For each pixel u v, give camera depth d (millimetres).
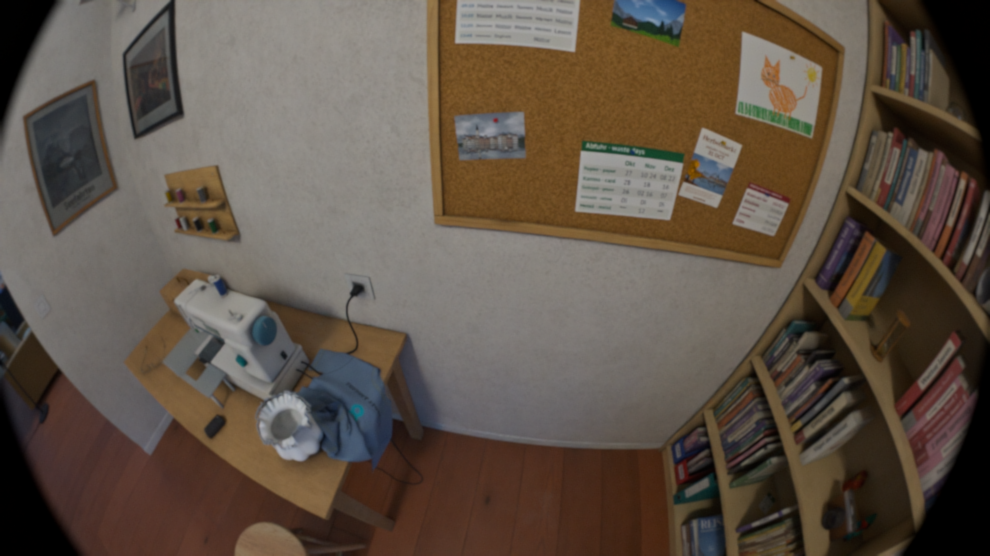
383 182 652
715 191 513
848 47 220
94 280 608
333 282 872
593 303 750
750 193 493
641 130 487
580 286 726
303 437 519
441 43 456
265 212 762
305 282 902
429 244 729
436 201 638
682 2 329
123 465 602
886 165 251
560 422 1137
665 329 763
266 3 409
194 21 407
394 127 574
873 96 232
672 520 860
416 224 703
